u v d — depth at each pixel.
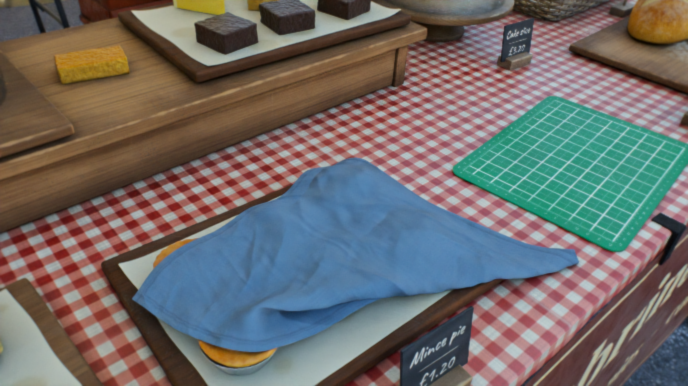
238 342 0.437
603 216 0.658
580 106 0.873
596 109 0.873
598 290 0.566
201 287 0.489
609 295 0.579
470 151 0.761
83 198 0.632
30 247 0.579
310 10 0.781
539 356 0.501
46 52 0.740
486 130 0.807
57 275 0.550
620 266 0.595
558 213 0.658
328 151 0.746
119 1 2.415
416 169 0.721
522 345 0.508
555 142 0.784
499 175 0.715
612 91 0.925
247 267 0.517
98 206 0.635
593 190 0.698
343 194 0.599
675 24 1.011
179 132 0.675
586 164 0.744
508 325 0.525
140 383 0.460
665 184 0.715
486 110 0.854
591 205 0.673
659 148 0.784
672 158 0.765
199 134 0.696
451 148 0.765
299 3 0.801
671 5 1.014
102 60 0.680
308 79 0.773
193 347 0.469
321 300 0.465
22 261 0.563
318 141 0.764
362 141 0.769
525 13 1.195
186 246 0.523
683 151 0.781
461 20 0.952
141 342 0.492
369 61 0.838
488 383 0.475
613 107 0.880
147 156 0.661
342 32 0.792
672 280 0.817
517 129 0.808
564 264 0.583
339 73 0.808
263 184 0.682
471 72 0.959
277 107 0.760
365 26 0.814
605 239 0.625
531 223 0.646
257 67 0.732
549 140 0.788
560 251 0.595
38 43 0.761
